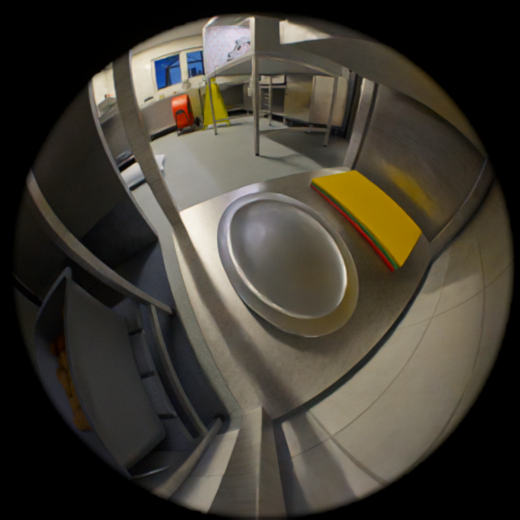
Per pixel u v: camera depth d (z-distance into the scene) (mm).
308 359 257
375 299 309
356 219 400
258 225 374
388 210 420
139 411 137
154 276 558
